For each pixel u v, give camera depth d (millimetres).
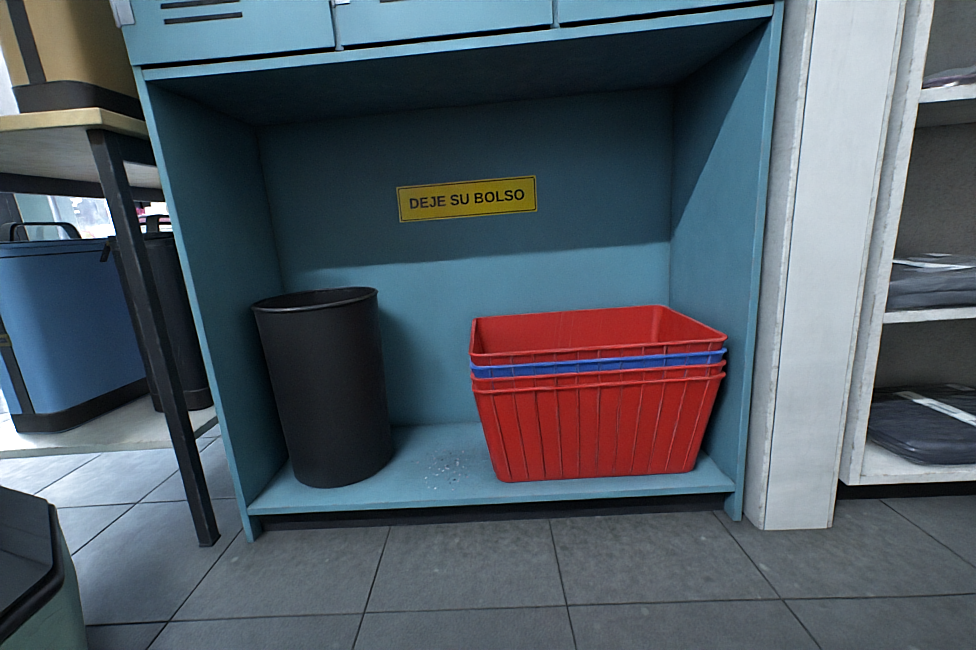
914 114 600
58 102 627
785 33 591
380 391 854
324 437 790
